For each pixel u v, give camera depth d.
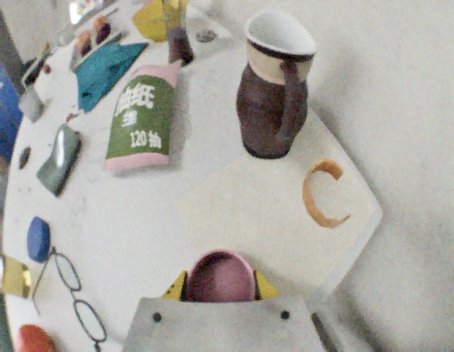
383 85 0.162
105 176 0.235
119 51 0.343
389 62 0.139
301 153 0.245
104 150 0.255
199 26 0.411
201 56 0.344
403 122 0.152
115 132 0.209
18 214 0.199
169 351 0.074
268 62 0.138
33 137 0.291
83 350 0.130
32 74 1.150
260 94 0.167
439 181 0.114
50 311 0.141
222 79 0.309
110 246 0.194
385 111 0.174
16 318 0.105
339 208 0.211
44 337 0.100
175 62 0.292
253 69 0.158
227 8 0.385
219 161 0.241
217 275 0.183
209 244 0.199
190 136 0.259
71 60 0.384
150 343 0.075
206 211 0.214
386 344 0.255
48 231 0.188
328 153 0.245
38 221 0.175
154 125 0.216
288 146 0.223
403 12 0.088
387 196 0.213
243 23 0.365
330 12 0.181
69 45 0.537
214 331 0.089
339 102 0.246
